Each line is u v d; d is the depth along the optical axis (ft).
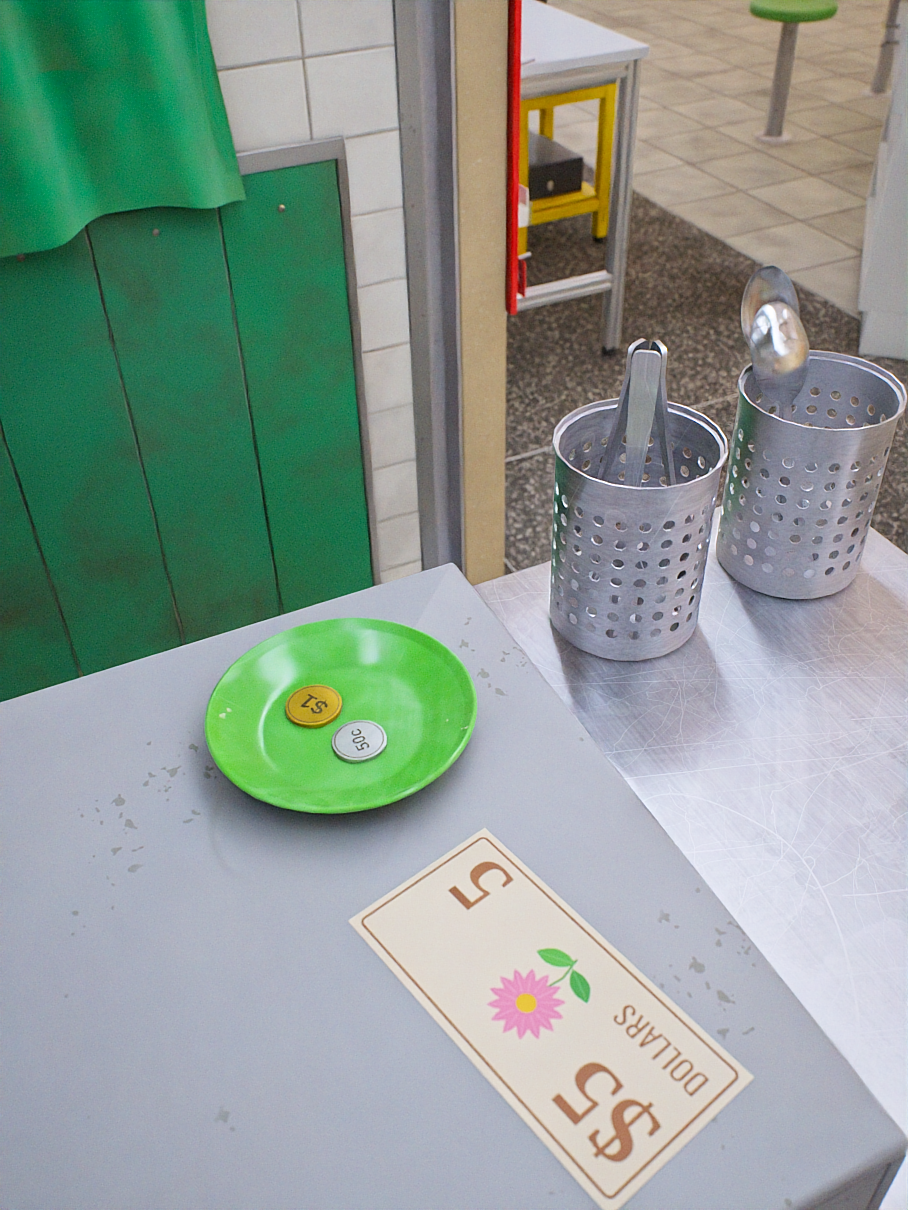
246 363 5.014
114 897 1.374
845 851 1.800
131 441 4.991
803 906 1.723
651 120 14.160
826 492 2.107
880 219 8.565
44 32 3.893
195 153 4.251
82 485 5.012
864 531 2.228
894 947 1.664
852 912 1.712
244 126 4.432
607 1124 1.144
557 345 9.514
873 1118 1.143
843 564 2.241
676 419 2.105
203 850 1.426
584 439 2.135
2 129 3.916
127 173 4.221
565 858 1.403
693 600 2.124
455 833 1.437
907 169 8.290
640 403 1.917
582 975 1.275
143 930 1.337
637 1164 1.113
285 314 4.958
